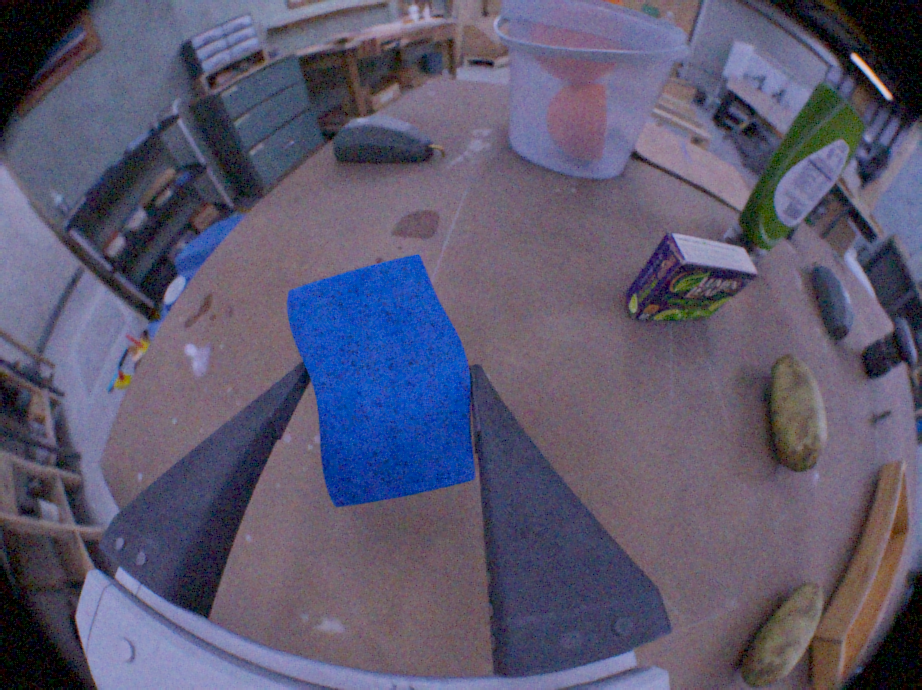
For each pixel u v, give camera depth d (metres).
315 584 0.131
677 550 0.134
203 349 0.199
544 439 0.172
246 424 0.085
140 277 1.112
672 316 0.198
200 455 0.068
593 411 0.179
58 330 1.212
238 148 1.184
